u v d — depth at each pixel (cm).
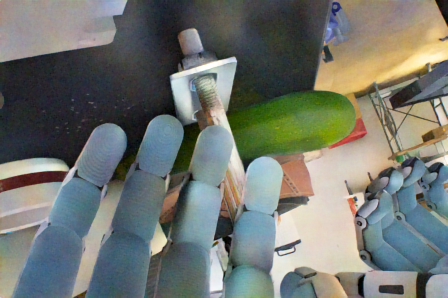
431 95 152.1
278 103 38.0
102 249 14.7
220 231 93.2
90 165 14.6
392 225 29.2
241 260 16.2
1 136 27.4
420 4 284.4
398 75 474.7
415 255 28.3
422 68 479.1
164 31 21.7
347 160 509.9
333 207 505.0
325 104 37.6
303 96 38.1
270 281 15.8
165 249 16.3
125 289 13.0
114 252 14.2
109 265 13.7
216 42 24.9
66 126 29.9
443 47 417.1
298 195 76.2
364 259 28.3
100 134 14.9
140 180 16.3
